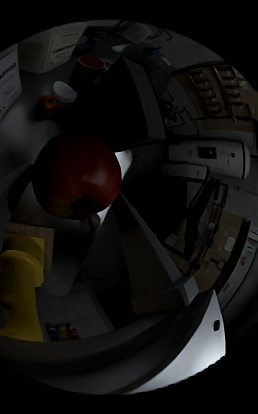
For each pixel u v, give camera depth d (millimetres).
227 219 935
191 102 691
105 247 1605
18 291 105
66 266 343
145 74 103
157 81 292
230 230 850
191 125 1088
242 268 477
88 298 1131
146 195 1453
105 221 1474
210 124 790
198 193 665
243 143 443
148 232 55
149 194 1480
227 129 603
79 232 335
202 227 710
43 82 131
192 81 343
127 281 1934
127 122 167
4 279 110
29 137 191
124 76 102
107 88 153
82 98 212
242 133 407
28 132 184
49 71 113
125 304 1628
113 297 1923
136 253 54
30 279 155
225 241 873
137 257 52
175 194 995
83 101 218
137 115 140
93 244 1482
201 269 1024
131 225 62
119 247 1757
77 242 341
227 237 863
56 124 213
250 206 610
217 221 1074
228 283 532
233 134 576
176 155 1502
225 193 1043
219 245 936
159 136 161
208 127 867
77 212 66
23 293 109
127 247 61
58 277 338
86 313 863
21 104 137
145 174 1606
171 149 1551
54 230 293
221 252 870
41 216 265
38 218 261
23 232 238
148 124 143
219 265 817
